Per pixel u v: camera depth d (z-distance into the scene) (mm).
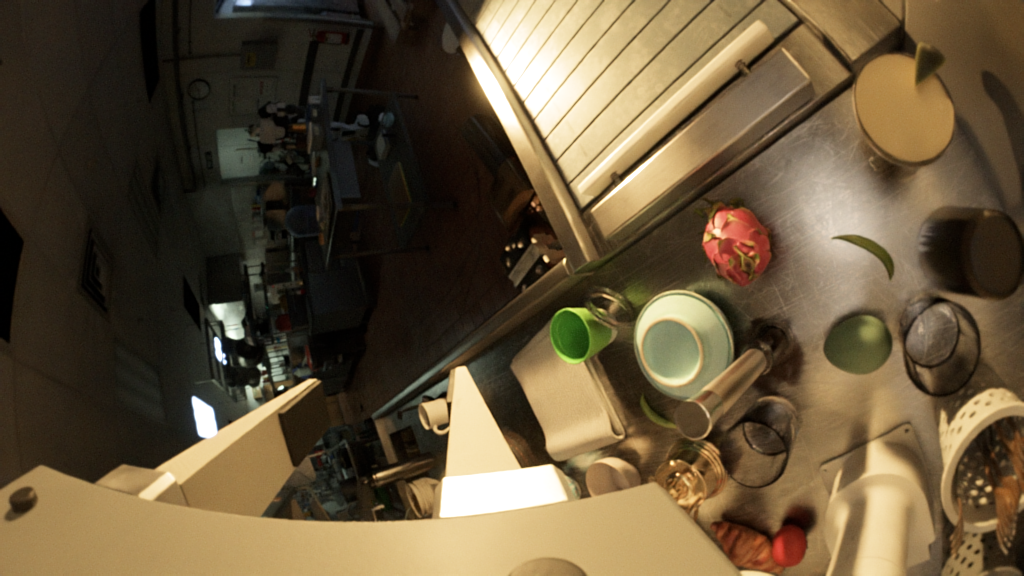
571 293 619
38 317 745
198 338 4446
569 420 646
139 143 2096
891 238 229
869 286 257
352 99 4323
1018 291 102
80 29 616
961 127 129
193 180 3944
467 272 2612
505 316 708
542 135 583
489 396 895
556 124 553
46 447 632
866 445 259
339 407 9648
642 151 425
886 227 231
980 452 127
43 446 611
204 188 4348
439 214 2837
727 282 397
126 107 1643
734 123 297
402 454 1824
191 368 3749
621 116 453
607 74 453
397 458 1802
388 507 2309
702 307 380
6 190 425
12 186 465
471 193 2420
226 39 2560
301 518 1445
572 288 615
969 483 115
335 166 2114
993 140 84
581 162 528
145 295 2409
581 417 619
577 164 535
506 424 853
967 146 129
